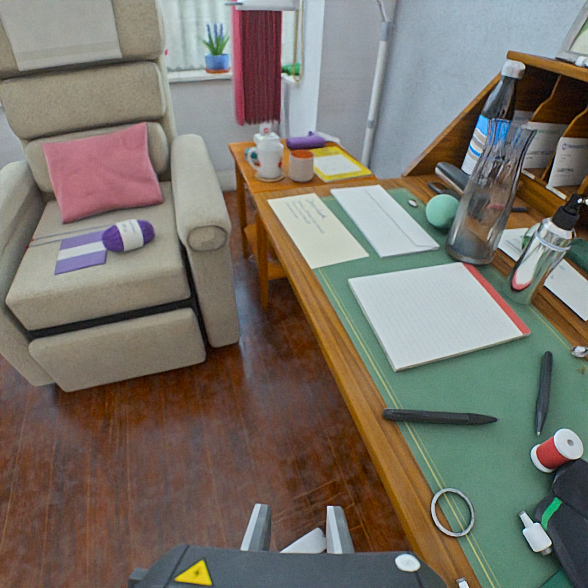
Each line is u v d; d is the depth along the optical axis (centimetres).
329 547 14.5
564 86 56.1
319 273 46.3
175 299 94.9
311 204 60.0
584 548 21.9
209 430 102.2
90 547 75.6
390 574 9.6
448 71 102.9
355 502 88.2
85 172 95.0
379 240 51.9
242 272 157.2
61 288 80.1
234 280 153.0
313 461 96.6
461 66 97.1
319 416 107.2
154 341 95.0
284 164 112.2
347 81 135.2
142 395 109.5
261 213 57.4
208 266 90.9
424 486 26.6
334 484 91.8
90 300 83.8
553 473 26.9
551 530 22.8
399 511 25.7
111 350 91.7
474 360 36.3
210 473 92.7
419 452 28.8
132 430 100.4
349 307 41.8
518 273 41.6
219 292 98.9
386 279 44.9
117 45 87.8
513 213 62.5
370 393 33.2
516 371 35.3
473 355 36.8
